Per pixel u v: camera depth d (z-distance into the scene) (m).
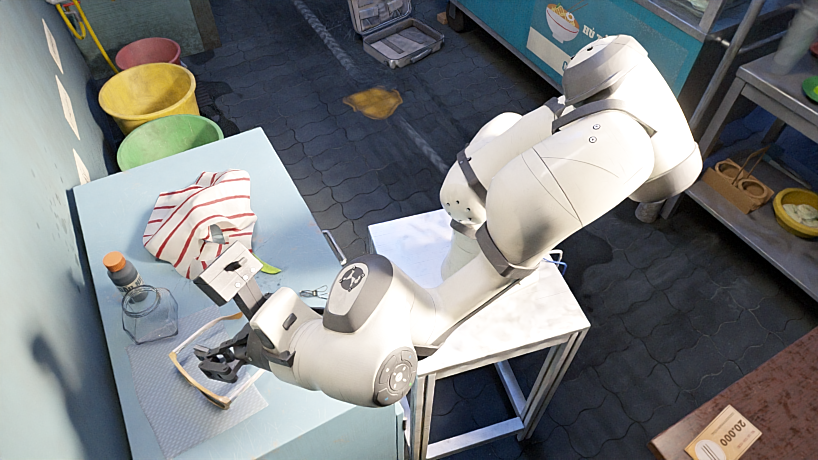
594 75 0.621
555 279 1.223
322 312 0.703
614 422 1.749
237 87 2.880
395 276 0.644
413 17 3.249
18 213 0.860
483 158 0.884
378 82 2.923
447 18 3.267
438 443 1.564
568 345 1.195
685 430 0.959
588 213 0.588
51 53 1.834
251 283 0.660
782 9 1.907
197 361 0.947
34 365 0.685
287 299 0.661
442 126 2.692
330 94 2.850
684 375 1.856
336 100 2.817
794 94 1.668
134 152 2.045
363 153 2.558
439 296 0.726
